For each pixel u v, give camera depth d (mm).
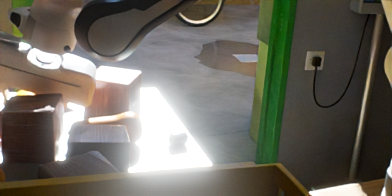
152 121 1285
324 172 3003
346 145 2991
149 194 764
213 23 5993
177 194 778
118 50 988
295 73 2771
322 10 2710
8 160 1064
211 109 3877
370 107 2962
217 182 791
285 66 2739
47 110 1040
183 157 1140
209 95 4110
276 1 2730
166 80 4320
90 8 970
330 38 2769
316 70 2800
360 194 1441
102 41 973
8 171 1037
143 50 4953
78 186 729
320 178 3007
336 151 2984
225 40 5443
